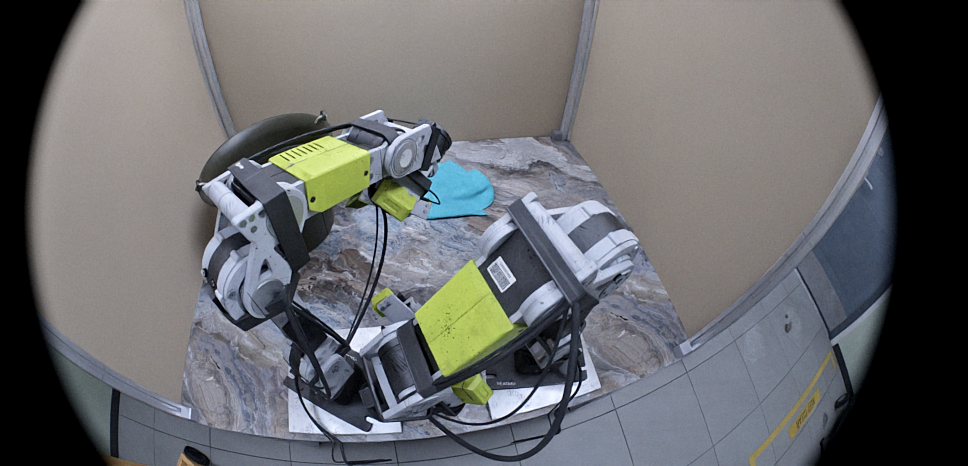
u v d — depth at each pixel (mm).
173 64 447
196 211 589
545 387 468
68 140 167
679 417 941
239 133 606
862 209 740
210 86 620
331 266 643
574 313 181
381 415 257
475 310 230
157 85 403
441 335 244
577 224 245
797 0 154
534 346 389
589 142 889
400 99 836
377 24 664
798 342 1029
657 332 538
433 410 281
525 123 972
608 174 815
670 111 533
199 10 467
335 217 744
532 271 213
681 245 554
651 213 650
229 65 618
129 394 217
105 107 252
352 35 670
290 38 628
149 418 712
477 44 754
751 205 362
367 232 714
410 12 658
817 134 206
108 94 253
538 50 789
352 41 682
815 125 207
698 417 917
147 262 385
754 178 350
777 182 301
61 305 135
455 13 680
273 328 527
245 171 218
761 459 620
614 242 226
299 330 246
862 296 681
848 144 151
